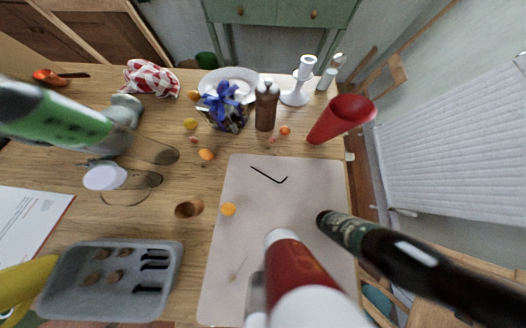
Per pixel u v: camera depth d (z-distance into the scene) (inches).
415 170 26.82
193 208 9.05
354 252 5.05
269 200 9.16
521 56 16.70
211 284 7.53
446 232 23.26
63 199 9.15
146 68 11.25
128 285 7.49
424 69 29.54
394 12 32.02
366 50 40.96
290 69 49.16
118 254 7.54
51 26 30.97
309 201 9.16
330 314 2.66
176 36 40.73
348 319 2.60
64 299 6.79
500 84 18.04
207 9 25.14
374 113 6.51
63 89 12.67
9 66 10.58
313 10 24.25
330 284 3.62
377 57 42.83
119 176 6.61
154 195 9.33
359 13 32.63
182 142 10.81
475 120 19.85
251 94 11.99
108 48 35.36
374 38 37.66
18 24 31.03
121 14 30.67
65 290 7.02
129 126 10.11
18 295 6.18
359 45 39.71
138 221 8.74
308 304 2.93
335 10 24.04
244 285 7.52
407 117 29.59
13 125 3.57
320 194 9.33
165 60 23.99
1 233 8.40
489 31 21.10
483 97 19.40
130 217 8.82
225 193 9.29
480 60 21.68
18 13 28.68
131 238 8.40
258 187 9.46
